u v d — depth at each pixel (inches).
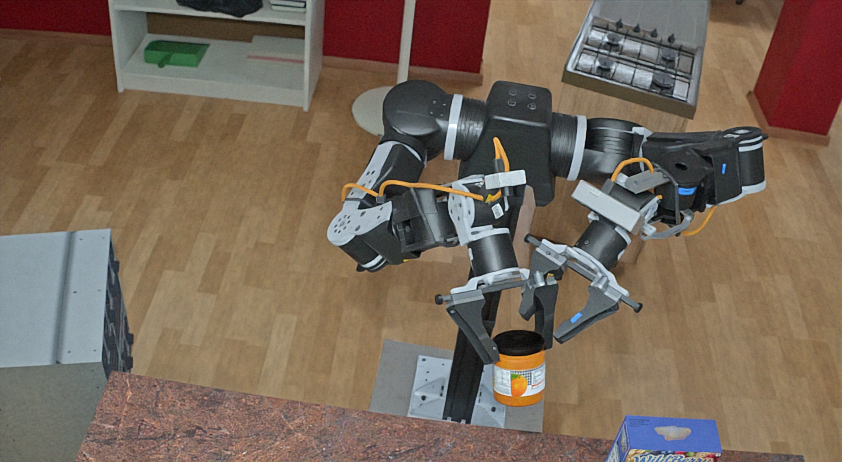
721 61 164.05
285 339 98.02
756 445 92.58
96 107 129.45
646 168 48.88
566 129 50.00
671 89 95.84
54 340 71.79
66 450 77.89
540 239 116.34
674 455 45.60
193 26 140.35
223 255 107.41
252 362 94.85
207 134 126.73
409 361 73.38
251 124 129.80
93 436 50.79
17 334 71.67
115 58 129.23
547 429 92.09
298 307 102.09
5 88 131.38
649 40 104.47
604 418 93.95
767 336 106.34
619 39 102.55
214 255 107.22
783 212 127.52
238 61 136.89
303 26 139.51
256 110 132.83
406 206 44.34
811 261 119.08
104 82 135.10
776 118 142.48
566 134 49.89
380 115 133.33
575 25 167.64
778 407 97.22
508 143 49.61
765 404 97.44
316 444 52.64
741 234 122.07
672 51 101.97
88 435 50.79
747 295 112.01
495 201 41.55
